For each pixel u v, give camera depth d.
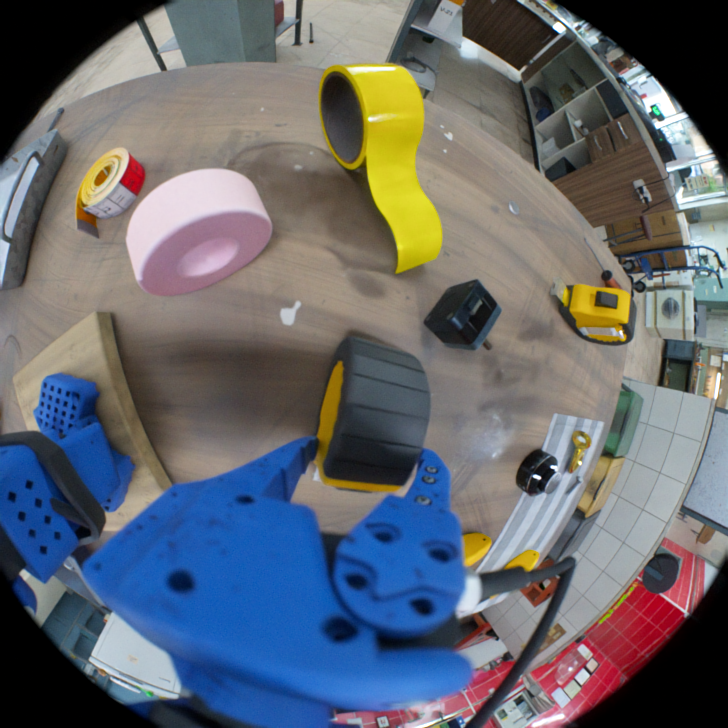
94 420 0.090
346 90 0.082
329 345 0.142
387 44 0.706
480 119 0.960
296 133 0.113
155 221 0.053
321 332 0.140
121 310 0.107
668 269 0.920
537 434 0.199
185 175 0.053
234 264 0.110
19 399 0.065
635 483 0.705
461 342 0.131
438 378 0.161
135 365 0.115
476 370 0.168
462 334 0.122
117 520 0.104
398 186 0.114
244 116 0.101
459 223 0.148
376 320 0.146
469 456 0.180
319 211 0.126
